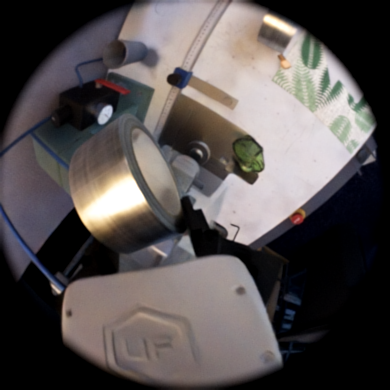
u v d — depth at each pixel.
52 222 0.560
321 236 1.492
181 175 0.366
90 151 0.106
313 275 1.214
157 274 0.076
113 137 0.102
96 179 0.099
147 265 0.229
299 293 1.968
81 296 0.066
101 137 0.107
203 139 0.444
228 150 0.437
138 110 0.432
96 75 0.378
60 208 0.585
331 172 0.348
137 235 0.114
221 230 0.288
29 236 0.421
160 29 0.283
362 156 0.285
